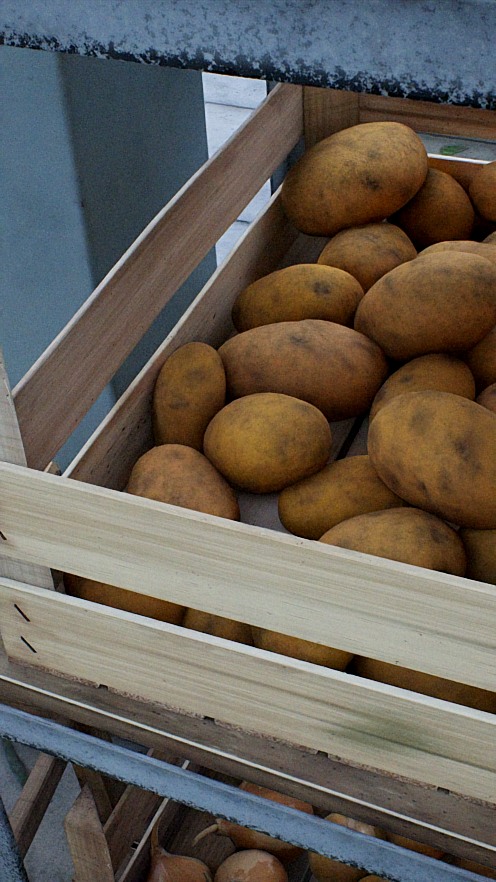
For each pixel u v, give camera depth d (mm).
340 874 893
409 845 897
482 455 597
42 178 818
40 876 1096
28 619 591
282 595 503
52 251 857
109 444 681
